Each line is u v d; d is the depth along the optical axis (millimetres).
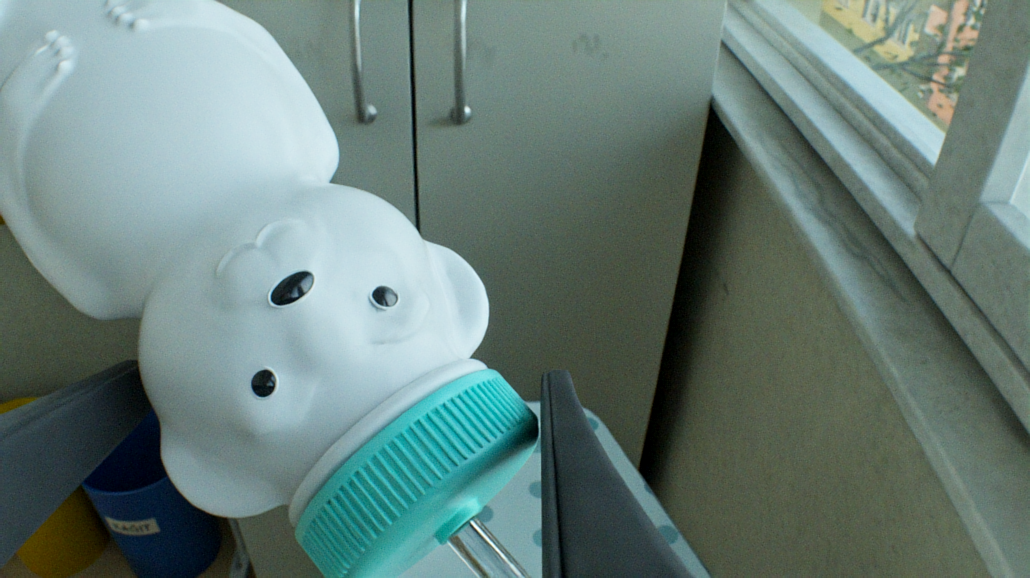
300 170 131
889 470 509
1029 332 366
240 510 116
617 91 749
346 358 107
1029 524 332
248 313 104
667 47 723
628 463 539
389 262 115
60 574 1365
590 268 875
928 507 458
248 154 124
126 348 1406
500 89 743
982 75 400
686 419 1027
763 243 755
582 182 808
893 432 506
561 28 709
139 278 120
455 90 699
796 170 624
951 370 423
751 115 715
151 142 118
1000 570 316
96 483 1332
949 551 432
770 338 736
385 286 113
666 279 888
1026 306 369
